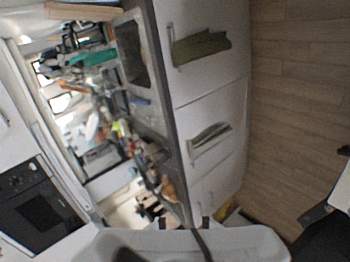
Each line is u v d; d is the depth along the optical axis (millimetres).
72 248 1022
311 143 1165
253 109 1485
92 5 712
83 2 639
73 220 972
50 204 851
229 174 1527
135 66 1099
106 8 687
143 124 1182
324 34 831
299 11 875
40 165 772
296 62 1029
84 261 69
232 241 157
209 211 1533
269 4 987
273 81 1225
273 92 1264
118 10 722
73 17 743
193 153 1017
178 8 720
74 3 627
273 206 1750
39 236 854
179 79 854
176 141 947
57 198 870
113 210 3158
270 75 1223
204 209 1456
